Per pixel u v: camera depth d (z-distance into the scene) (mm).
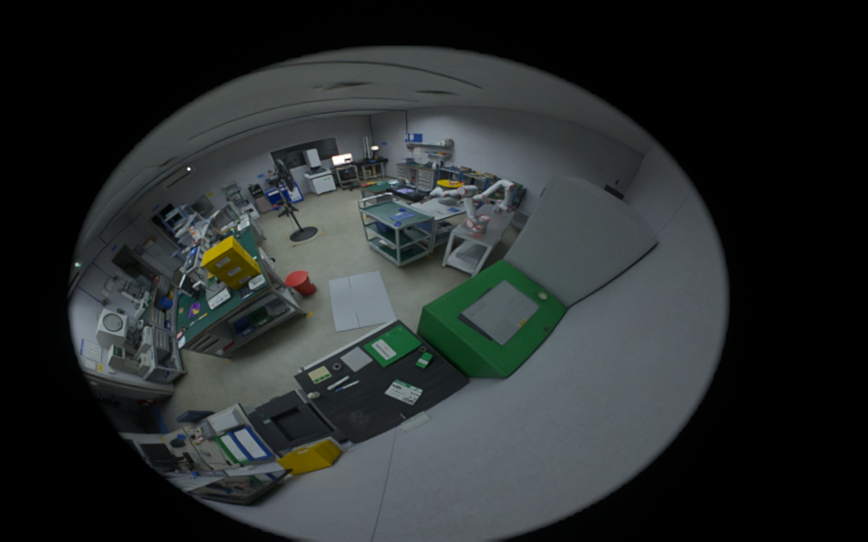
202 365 1622
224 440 603
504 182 1512
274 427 652
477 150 2254
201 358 1683
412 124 2386
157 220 2118
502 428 257
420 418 579
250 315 1779
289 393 791
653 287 170
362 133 3222
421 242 2737
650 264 209
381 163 4184
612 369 166
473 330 644
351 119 2543
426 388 808
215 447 522
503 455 162
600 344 261
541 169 1760
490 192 1711
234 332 1744
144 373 808
